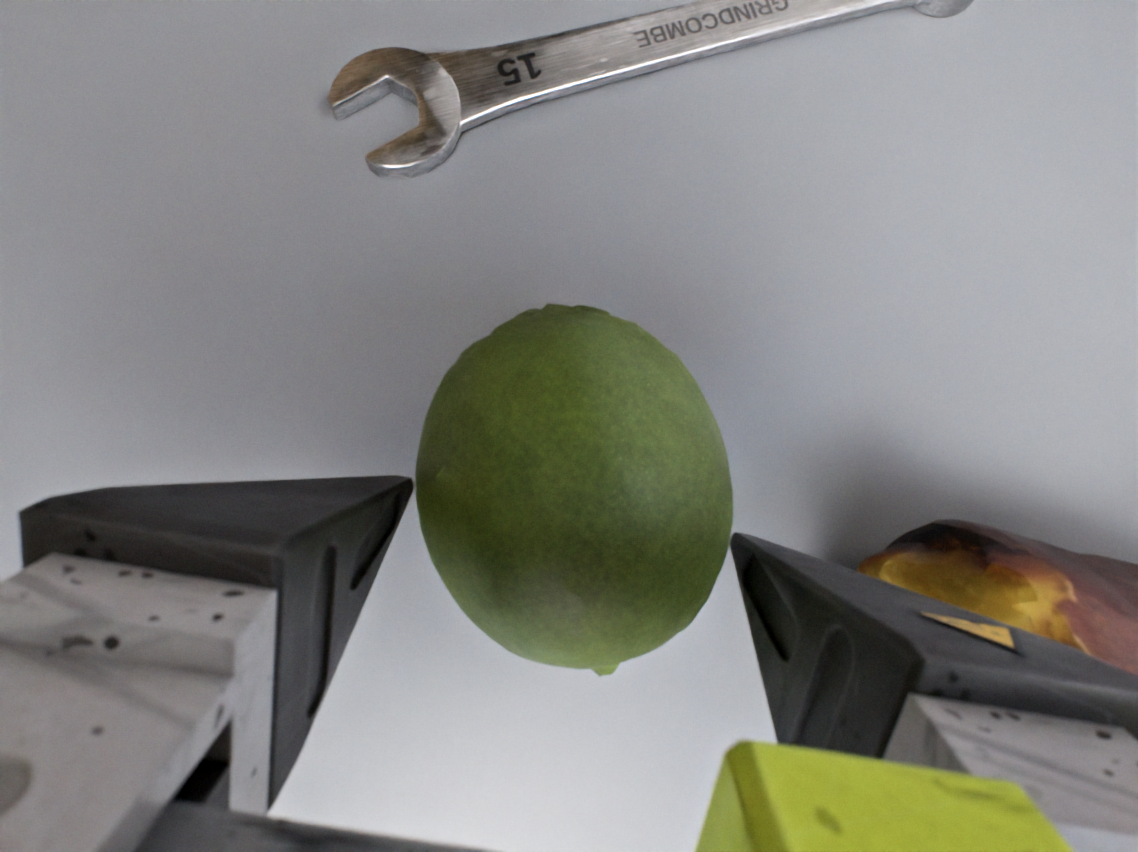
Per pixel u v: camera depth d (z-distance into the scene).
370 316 0.156
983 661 0.062
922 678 0.061
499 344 0.105
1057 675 0.062
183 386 0.150
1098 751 0.058
